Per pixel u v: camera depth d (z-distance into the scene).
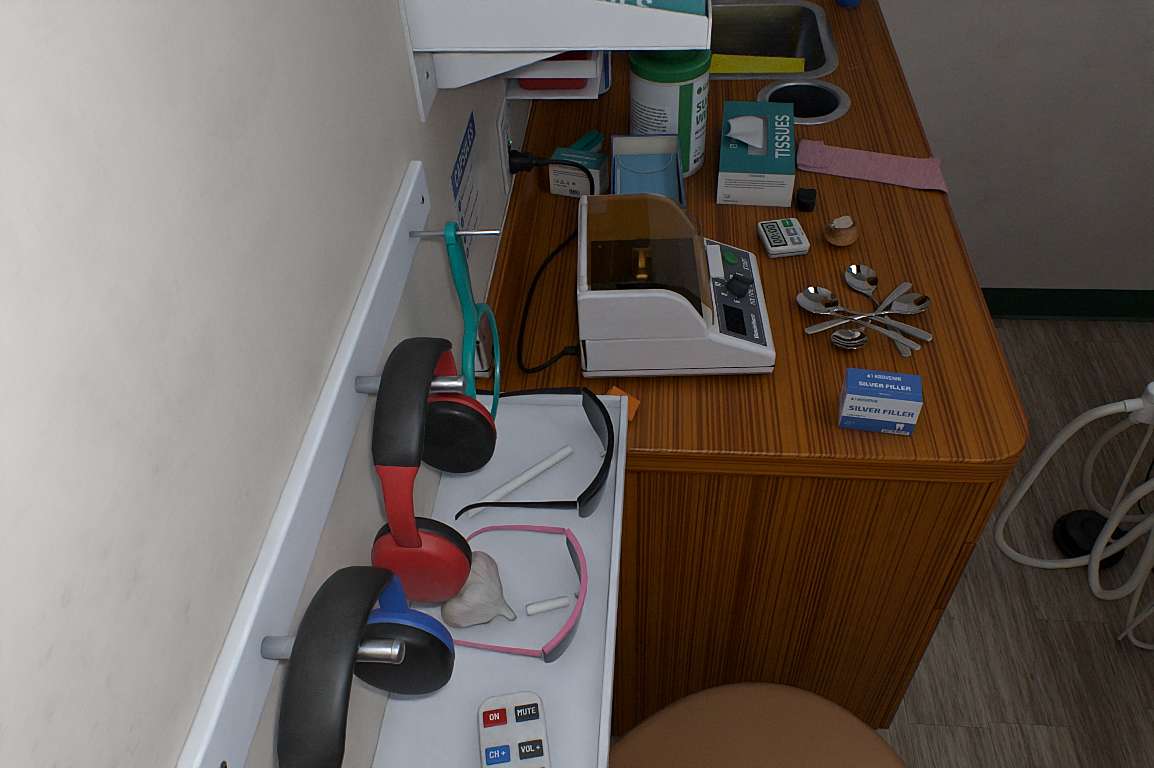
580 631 0.796
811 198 1.386
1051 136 2.144
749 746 1.198
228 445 0.467
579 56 1.197
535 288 1.296
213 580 0.455
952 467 1.051
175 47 0.408
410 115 0.785
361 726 0.695
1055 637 1.861
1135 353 2.419
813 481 1.145
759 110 1.499
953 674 1.815
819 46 1.801
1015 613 1.903
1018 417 1.085
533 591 0.826
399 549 0.635
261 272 0.500
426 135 0.840
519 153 1.255
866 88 1.653
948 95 2.090
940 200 1.400
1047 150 2.170
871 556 1.253
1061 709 1.756
